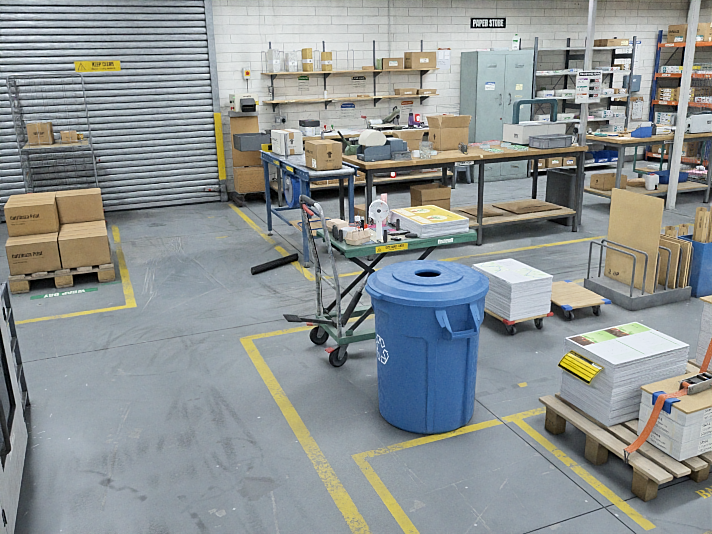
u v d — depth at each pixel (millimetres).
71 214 5878
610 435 2868
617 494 2700
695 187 7762
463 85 9411
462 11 9233
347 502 2687
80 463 2996
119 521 2608
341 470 2900
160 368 3918
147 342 4290
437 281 3032
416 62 8908
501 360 3919
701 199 8106
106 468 2954
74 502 2728
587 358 2993
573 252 6041
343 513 2622
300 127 8416
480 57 8989
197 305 4929
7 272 5837
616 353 2940
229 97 8241
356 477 2849
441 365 3029
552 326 4395
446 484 2788
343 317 4000
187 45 7944
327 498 2716
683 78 7141
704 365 3354
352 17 8669
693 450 2685
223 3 8023
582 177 6847
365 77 8957
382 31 8874
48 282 5539
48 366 3978
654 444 2780
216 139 8349
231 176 8635
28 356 4123
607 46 9782
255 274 5622
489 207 6933
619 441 2822
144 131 8023
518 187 9119
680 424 2645
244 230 7115
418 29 9060
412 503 2674
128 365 3967
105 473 2918
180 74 8011
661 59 10789
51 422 3348
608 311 4630
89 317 4742
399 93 8976
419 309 2924
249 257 6120
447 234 3874
